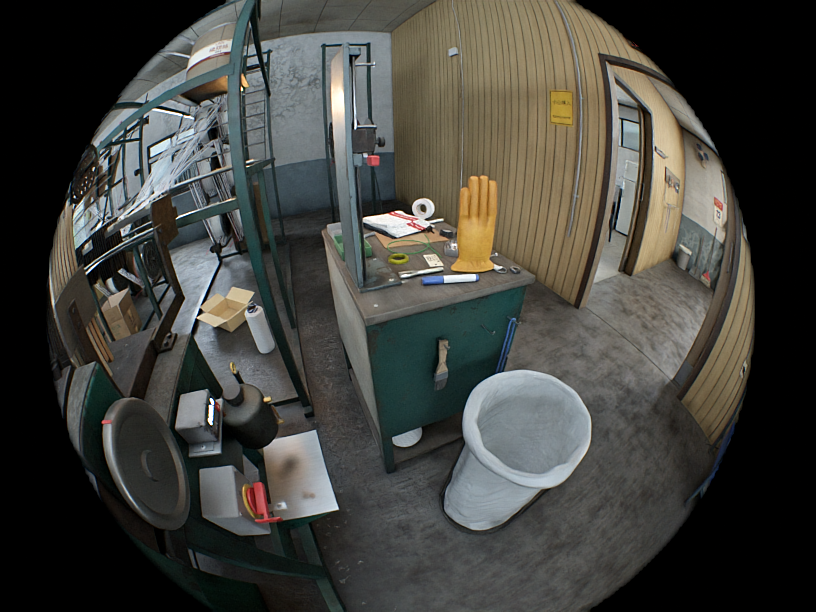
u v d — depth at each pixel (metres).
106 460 0.089
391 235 0.890
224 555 0.214
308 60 2.984
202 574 0.277
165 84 1.875
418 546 0.737
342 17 2.208
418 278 0.667
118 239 0.437
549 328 1.749
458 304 0.635
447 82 2.502
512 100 1.822
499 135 2.168
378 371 0.651
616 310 1.898
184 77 2.058
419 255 0.780
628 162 3.117
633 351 1.478
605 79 0.900
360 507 0.877
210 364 1.503
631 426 1.015
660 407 1.047
